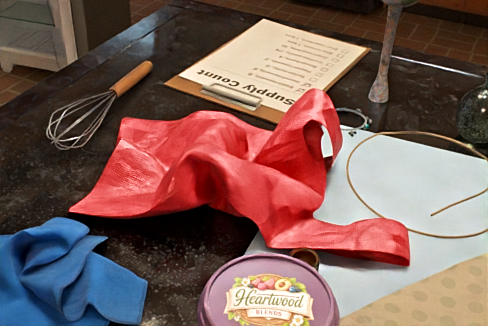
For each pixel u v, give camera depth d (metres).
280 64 1.072
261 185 0.699
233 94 0.966
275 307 0.494
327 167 0.803
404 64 1.095
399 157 0.855
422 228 0.737
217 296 0.501
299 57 1.095
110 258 0.689
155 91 0.994
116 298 0.635
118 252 0.697
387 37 0.927
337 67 1.068
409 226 0.739
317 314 0.489
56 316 0.619
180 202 0.687
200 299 0.505
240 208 0.675
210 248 0.706
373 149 0.869
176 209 0.695
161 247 0.705
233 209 0.682
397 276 0.673
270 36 1.163
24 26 3.111
